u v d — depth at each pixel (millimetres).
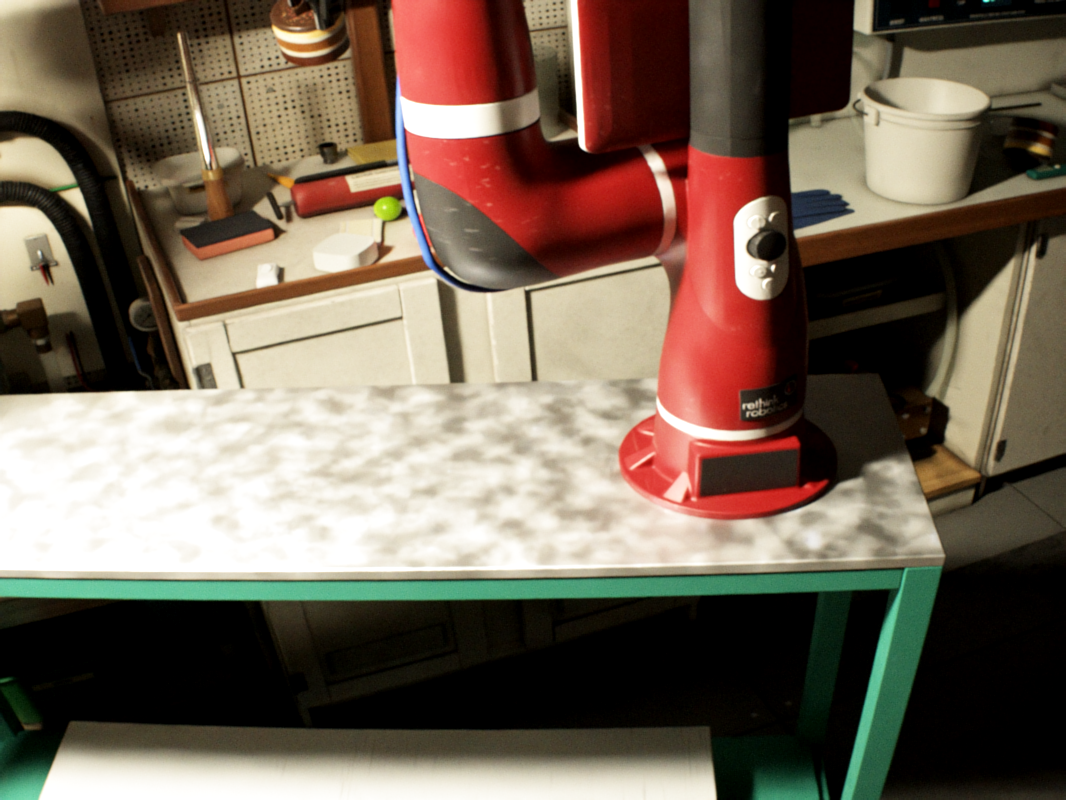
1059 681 2044
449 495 1238
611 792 1628
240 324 1538
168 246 1729
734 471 1178
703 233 1065
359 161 1942
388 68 2009
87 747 1728
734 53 946
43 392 2137
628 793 1625
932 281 2383
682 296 1127
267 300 1551
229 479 1279
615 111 989
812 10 1004
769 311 1092
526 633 2076
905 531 1150
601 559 1142
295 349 1595
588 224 1047
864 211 1978
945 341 2406
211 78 1912
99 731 1756
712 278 1084
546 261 1055
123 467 1306
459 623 2003
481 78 948
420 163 1012
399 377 1679
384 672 2013
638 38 956
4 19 1717
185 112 1930
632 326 1768
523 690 2121
